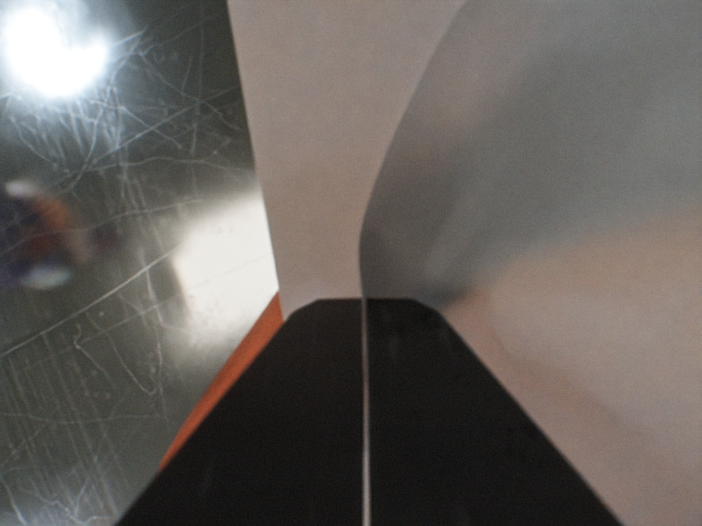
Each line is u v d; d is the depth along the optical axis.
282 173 0.103
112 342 0.161
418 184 0.106
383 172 0.098
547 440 0.068
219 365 0.158
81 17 0.159
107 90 0.158
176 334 0.159
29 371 0.165
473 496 0.061
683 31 0.097
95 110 0.159
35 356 0.165
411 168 0.102
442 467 0.065
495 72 0.099
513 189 0.115
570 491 0.061
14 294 0.165
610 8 0.095
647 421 0.122
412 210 0.109
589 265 0.122
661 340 0.119
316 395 0.077
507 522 0.058
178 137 0.156
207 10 0.154
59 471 0.165
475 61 0.097
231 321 0.157
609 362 0.125
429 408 0.074
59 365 0.164
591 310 0.125
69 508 0.165
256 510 0.060
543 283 0.127
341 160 0.104
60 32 0.160
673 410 0.119
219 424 0.072
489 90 0.101
